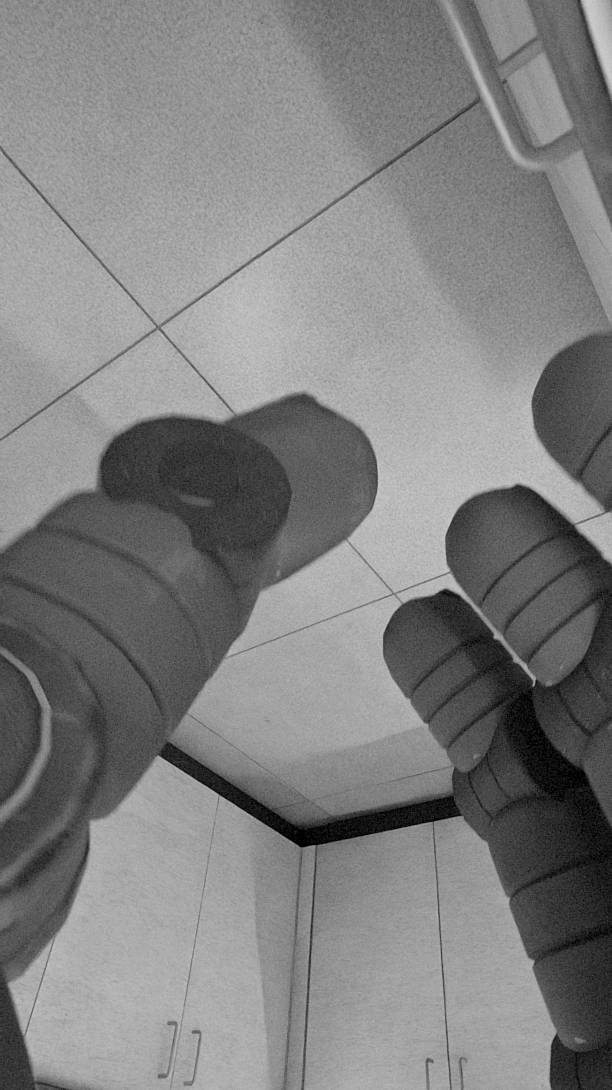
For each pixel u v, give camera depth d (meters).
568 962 0.119
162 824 1.958
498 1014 1.766
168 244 1.080
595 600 0.122
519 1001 1.756
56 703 0.073
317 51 0.889
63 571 0.087
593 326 1.117
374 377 1.216
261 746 2.166
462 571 0.138
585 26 0.125
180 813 2.030
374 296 1.112
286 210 1.030
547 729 0.128
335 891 2.258
